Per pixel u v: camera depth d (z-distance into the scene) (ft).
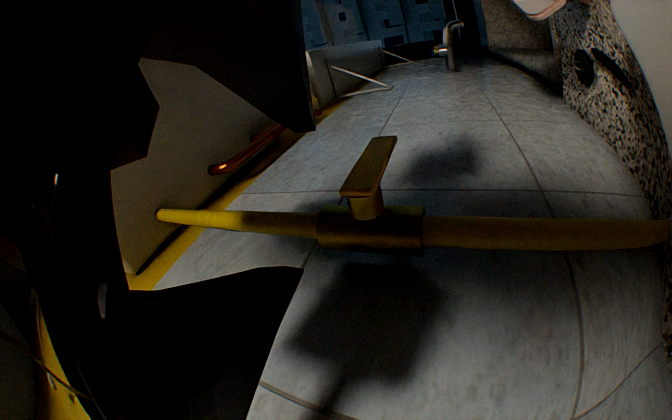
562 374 0.171
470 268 0.358
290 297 0.258
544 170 0.484
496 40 2.438
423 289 0.356
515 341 0.242
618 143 0.396
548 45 2.062
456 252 0.392
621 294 0.182
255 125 1.145
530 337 0.236
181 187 0.806
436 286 0.353
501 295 0.302
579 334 0.196
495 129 0.726
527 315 0.261
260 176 0.916
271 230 0.457
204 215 0.559
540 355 0.210
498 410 0.182
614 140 0.421
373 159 0.374
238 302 0.193
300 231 0.425
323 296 0.400
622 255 0.227
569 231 0.235
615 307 0.178
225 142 0.986
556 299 0.256
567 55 0.605
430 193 0.544
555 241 0.246
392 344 0.301
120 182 0.587
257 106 0.294
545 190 0.432
